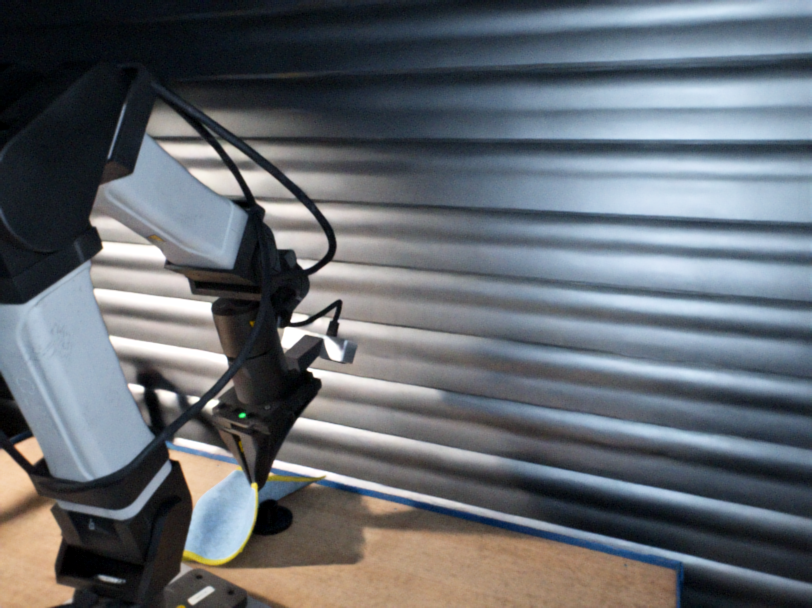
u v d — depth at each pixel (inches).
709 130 24.73
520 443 30.74
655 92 25.16
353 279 32.31
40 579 23.80
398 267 31.37
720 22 23.84
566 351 29.01
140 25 34.02
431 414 32.31
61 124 13.25
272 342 24.39
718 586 28.56
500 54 27.11
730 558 28.08
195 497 29.50
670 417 27.72
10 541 26.06
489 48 27.23
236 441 25.38
